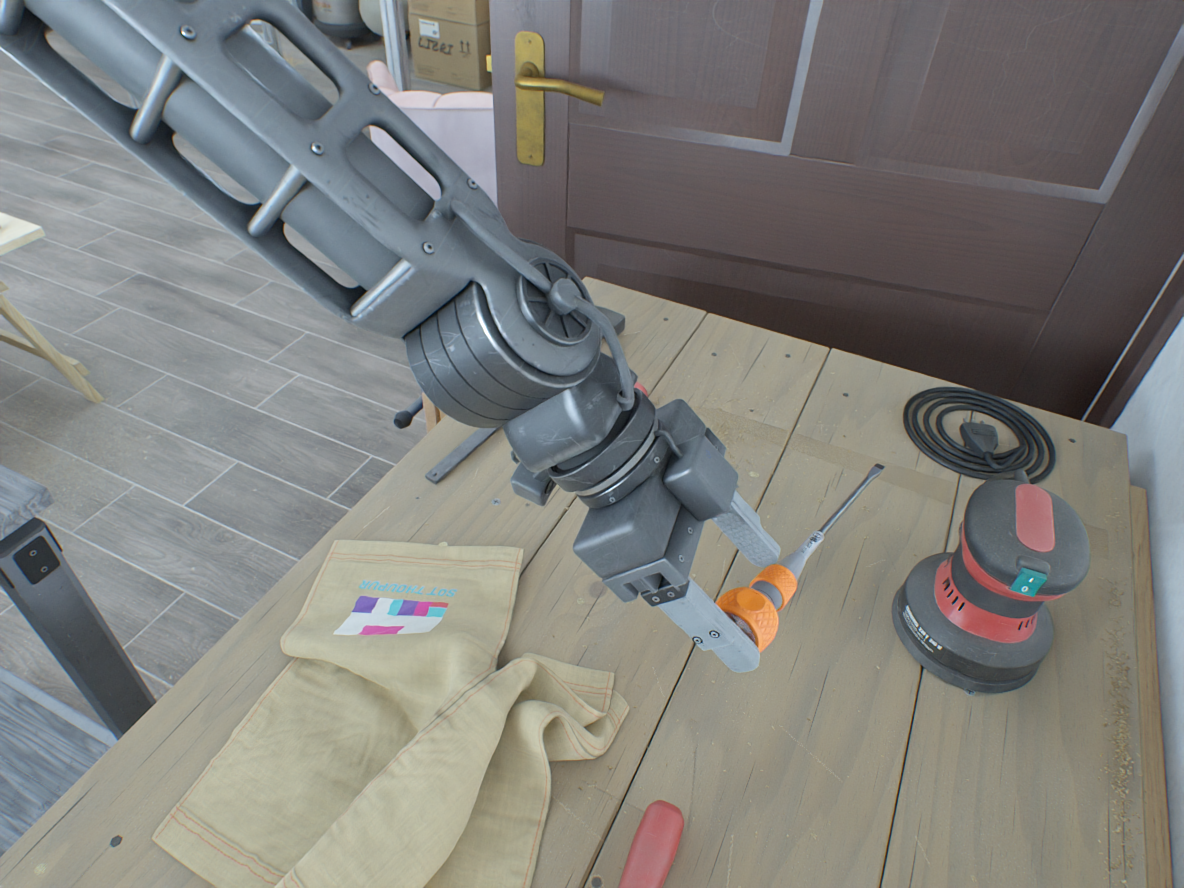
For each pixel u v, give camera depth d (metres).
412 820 0.511
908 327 1.167
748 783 0.575
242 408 2.082
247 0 0.317
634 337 0.998
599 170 1.140
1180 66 0.874
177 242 2.716
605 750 0.581
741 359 0.973
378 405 2.117
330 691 0.611
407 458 0.814
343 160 0.326
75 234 2.724
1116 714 0.632
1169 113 0.905
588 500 0.428
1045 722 0.623
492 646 0.624
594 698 0.614
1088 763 0.599
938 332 1.159
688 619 0.435
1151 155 0.937
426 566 0.706
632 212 1.168
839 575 0.725
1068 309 1.082
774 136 1.049
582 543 0.416
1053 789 0.583
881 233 1.086
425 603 0.674
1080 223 1.007
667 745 0.594
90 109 0.329
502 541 0.736
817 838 0.549
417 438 2.027
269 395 2.127
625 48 1.024
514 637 0.659
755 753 0.593
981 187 1.012
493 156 1.863
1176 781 0.615
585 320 0.391
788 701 0.626
